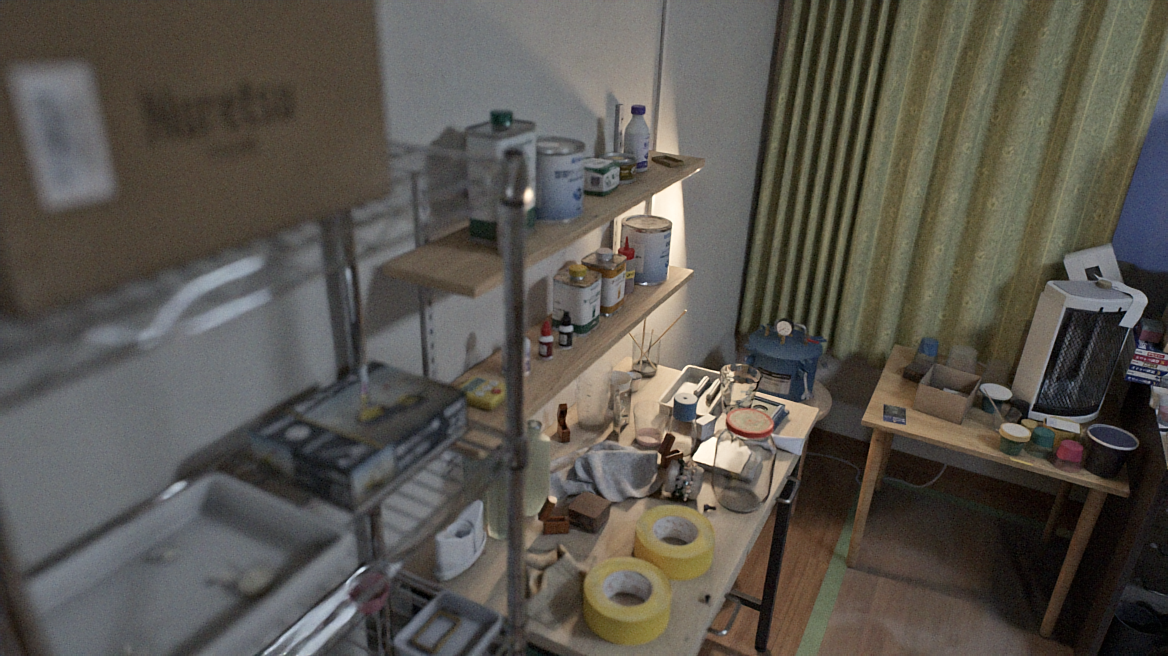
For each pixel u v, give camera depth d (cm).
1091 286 213.7
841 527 263.6
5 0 42.4
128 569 77.6
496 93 128.4
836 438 304.3
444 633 112.5
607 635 121.0
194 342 89.0
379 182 70.2
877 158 250.1
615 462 157.9
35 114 44.7
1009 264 249.6
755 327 297.7
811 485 283.7
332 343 108.3
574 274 148.9
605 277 156.5
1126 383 251.2
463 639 111.7
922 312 261.5
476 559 136.4
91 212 48.7
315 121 62.3
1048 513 274.7
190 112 52.9
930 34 235.3
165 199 52.8
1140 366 211.2
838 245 265.1
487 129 114.3
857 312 275.9
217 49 53.6
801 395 248.6
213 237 56.6
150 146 51.0
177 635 70.6
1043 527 267.7
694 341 257.0
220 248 57.3
